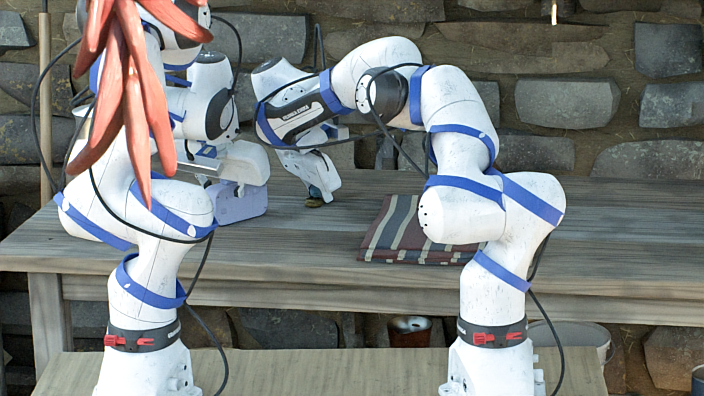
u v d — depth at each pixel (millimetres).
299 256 3341
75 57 4020
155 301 2936
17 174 4090
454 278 3256
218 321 4174
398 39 3193
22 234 3473
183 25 1379
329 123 3629
